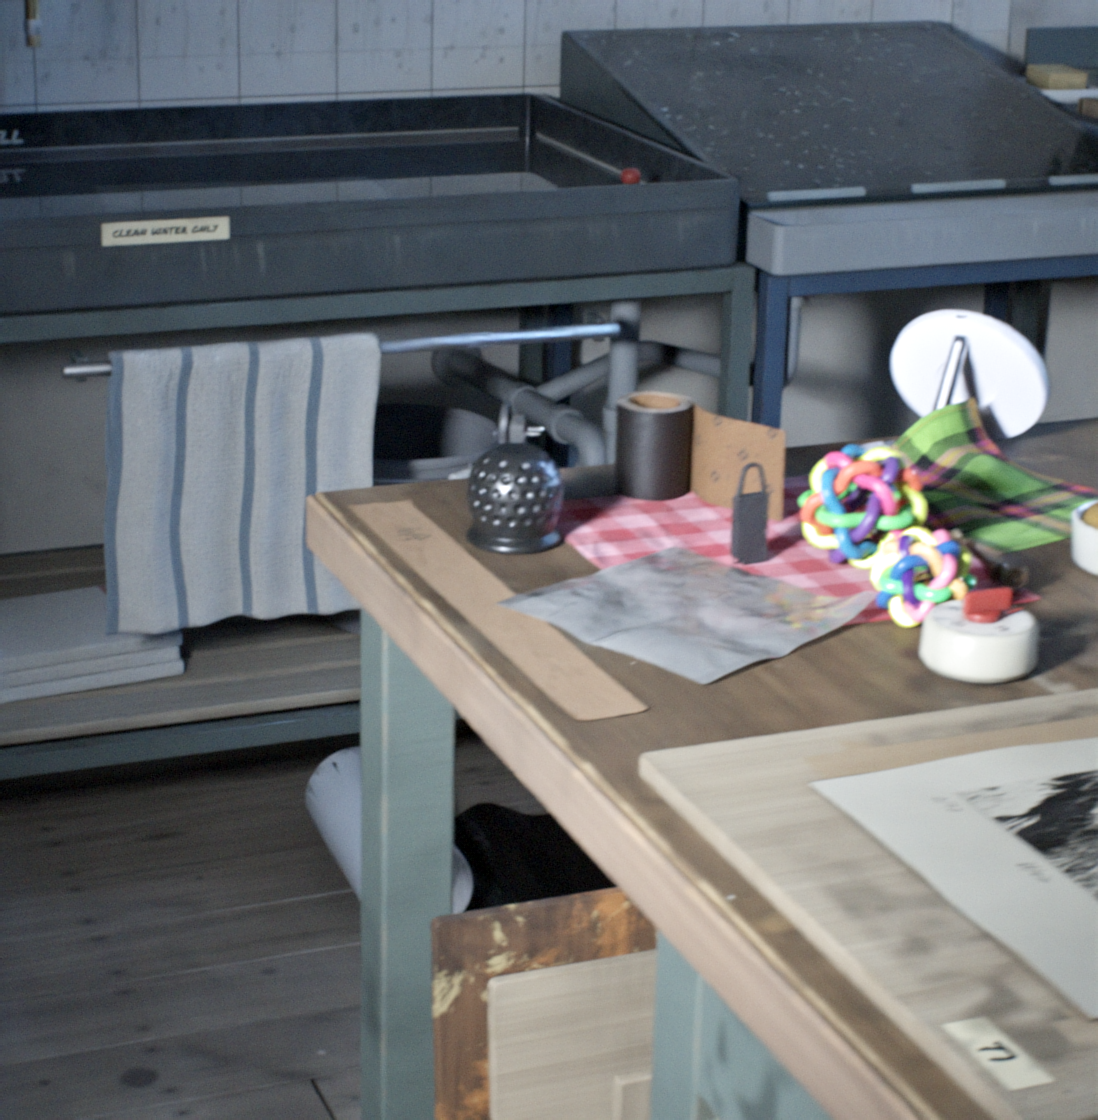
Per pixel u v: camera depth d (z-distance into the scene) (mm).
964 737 1472
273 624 3433
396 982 2000
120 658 3203
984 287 4291
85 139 3559
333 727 3192
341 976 3034
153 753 3110
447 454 3524
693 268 3188
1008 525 1880
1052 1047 1137
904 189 3352
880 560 1676
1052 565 1802
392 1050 2019
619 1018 1819
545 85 3863
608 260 3135
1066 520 1896
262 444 2964
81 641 3193
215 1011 2948
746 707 1538
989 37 4126
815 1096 1191
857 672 1597
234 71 3675
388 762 1933
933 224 3268
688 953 1316
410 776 1944
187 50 3640
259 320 2980
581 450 3452
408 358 3937
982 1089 1108
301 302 2992
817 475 1794
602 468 1997
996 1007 1170
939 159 3462
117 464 2911
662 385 4120
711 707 1537
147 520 2937
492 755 3668
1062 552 1829
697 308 4098
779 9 3969
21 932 3120
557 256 3107
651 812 1392
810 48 3817
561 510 1890
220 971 3039
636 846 1368
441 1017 1879
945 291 4265
